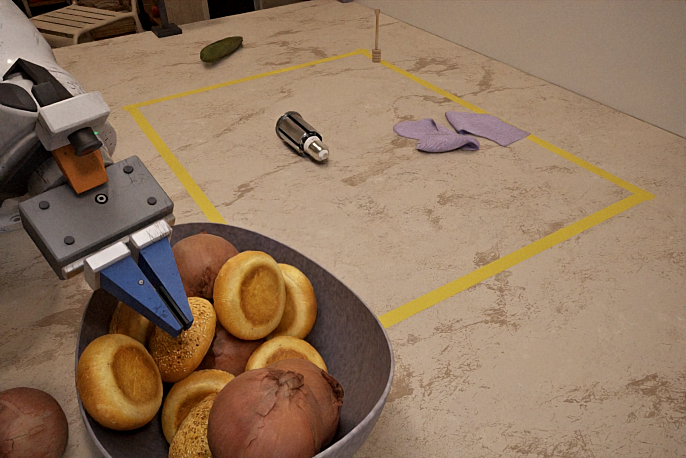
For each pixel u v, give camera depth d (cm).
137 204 38.1
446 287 62.3
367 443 47.2
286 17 144.2
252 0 256.6
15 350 56.0
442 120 95.5
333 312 50.8
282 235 70.4
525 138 89.8
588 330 56.9
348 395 46.0
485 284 62.6
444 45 125.4
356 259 66.5
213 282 47.8
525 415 49.1
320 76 112.0
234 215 74.1
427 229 70.9
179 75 113.7
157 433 45.9
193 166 84.5
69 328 58.3
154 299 36.0
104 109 32.6
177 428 43.7
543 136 90.3
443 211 74.0
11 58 37.3
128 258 36.4
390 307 60.0
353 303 48.3
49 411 43.5
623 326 57.3
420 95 103.9
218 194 78.2
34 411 42.5
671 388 51.1
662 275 63.3
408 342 56.0
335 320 50.5
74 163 35.2
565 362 53.7
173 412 43.6
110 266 35.7
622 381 51.8
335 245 68.7
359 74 112.5
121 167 39.0
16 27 38.8
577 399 50.3
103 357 38.1
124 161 39.3
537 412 49.3
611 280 62.8
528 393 50.9
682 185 78.1
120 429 38.2
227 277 44.7
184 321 36.4
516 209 74.1
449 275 63.9
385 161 84.7
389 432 48.0
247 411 32.1
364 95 104.3
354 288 62.5
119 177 38.6
